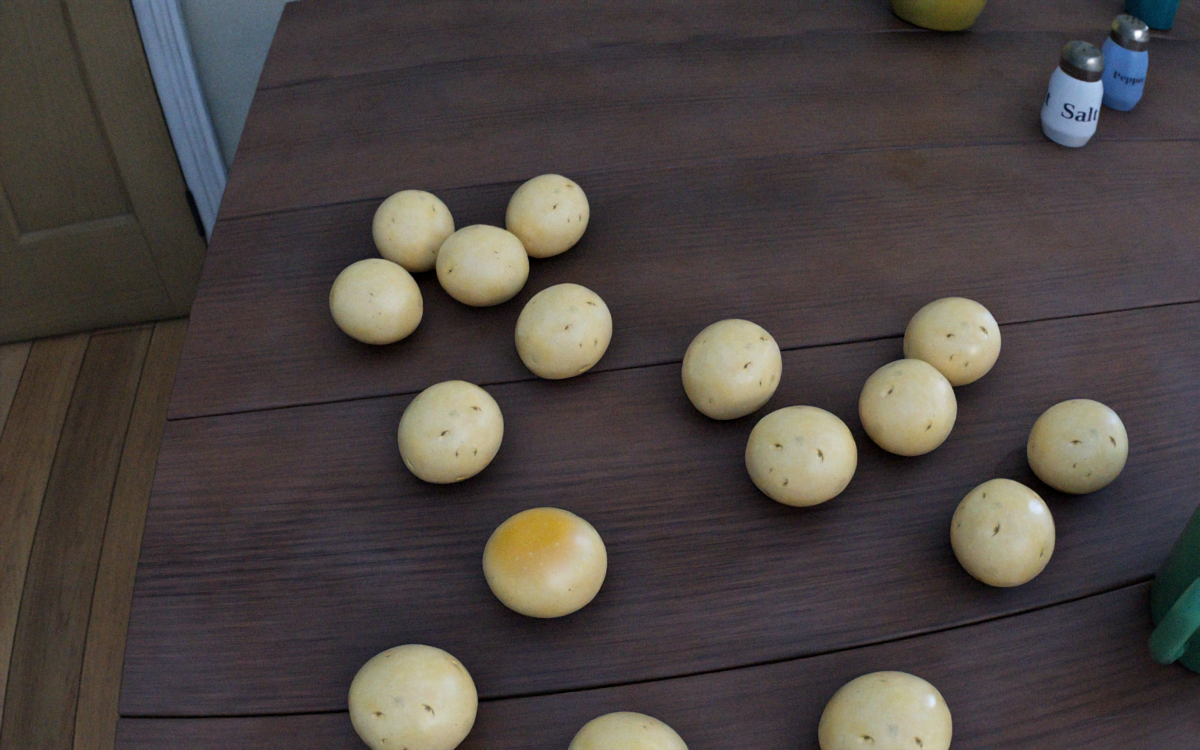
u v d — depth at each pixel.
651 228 0.605
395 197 0.565
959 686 0.384
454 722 0.351
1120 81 0.686
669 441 0.486
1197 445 0.466
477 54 0.775
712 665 0.400
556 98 0.719
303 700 0.391
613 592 0.427
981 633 0.401
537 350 0.493
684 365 0.485
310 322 0.556
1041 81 0.735
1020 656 0.392
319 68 0.775
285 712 0.388
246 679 0.397
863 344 0.529
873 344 0.529
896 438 0.448
